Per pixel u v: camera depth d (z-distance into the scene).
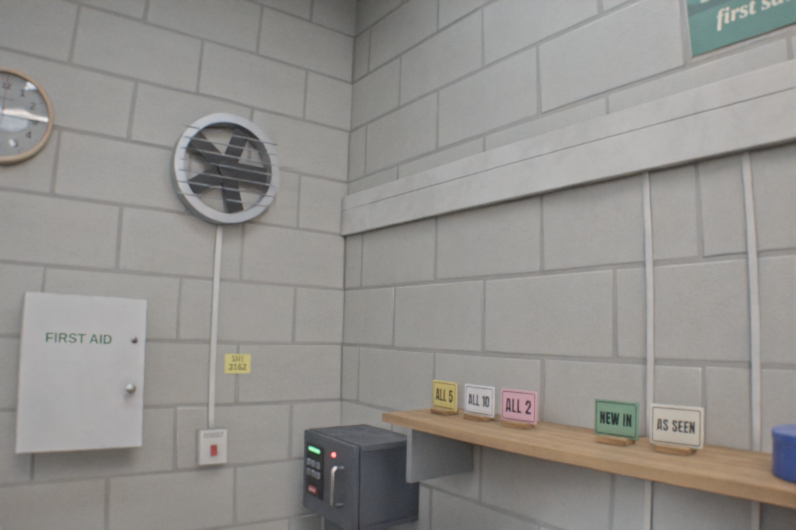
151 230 1.865
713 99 1.143
